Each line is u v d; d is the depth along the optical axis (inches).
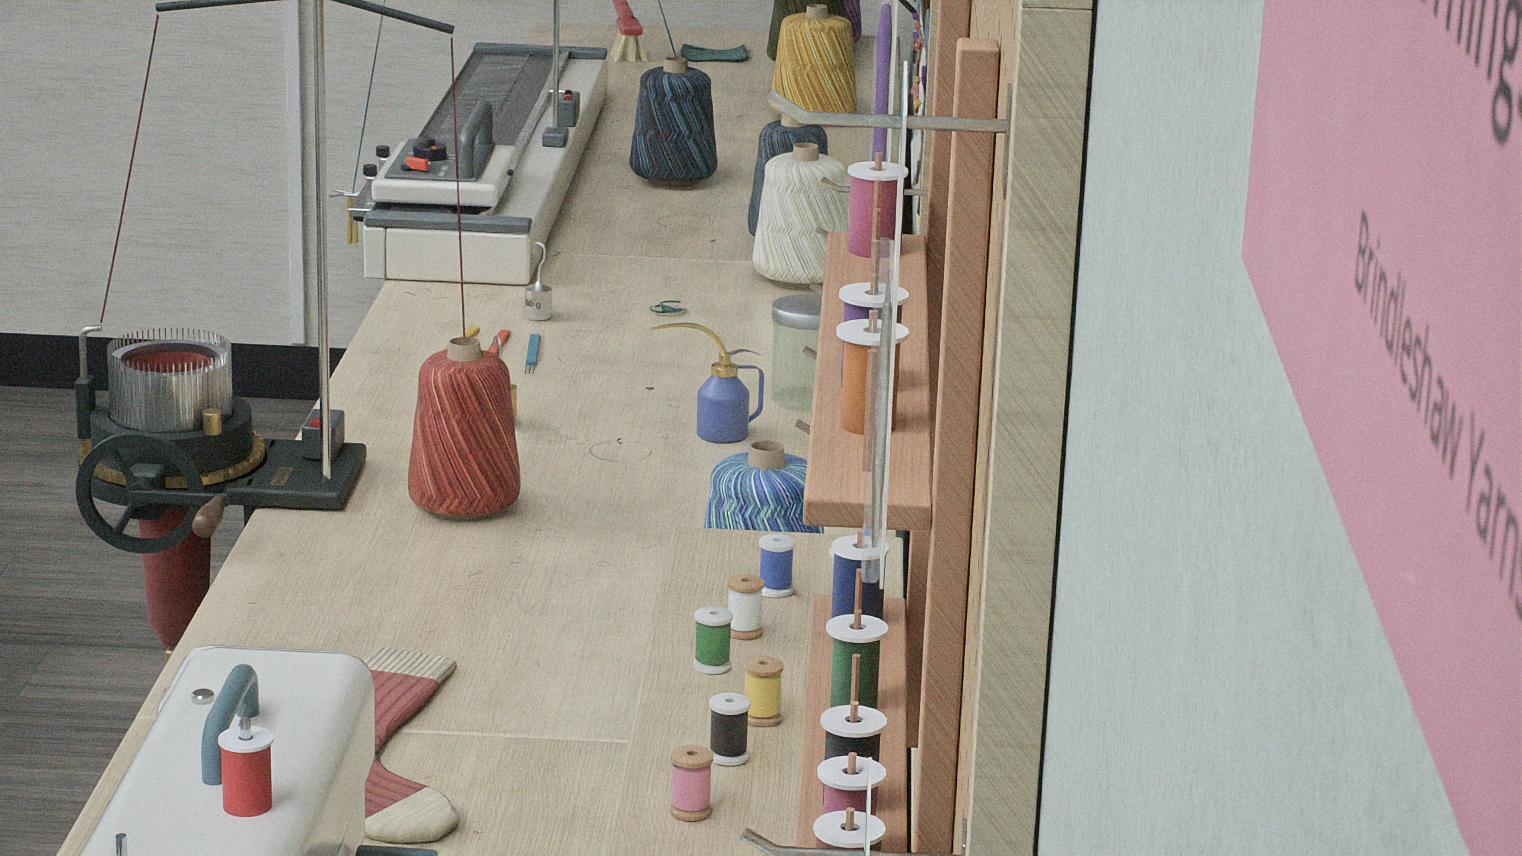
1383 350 13.64
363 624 103.93
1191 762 21.15
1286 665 16.80
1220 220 20.91
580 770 93.71
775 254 142.70
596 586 107.87
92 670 171.51
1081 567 32.05
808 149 142.36
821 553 94.85
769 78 186.32
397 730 96.11
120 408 114.17
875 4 206.08
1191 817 21.00
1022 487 35.29
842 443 48.20
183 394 113.48
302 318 214.77
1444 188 12.37
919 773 47.25
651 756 80.58
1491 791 10.95
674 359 132.87
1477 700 11.27
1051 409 34.96
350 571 108.42
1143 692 24.78
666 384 129.57
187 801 65.58
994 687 36.15
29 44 209.57
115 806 65.42
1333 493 14.88
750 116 176.66
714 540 95.59
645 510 115.21
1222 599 19.82
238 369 216.67
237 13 208.21
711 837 76.25
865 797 50.83
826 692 58.08
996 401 34.97
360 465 117.76
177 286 214.96
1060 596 35.04
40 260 214.76
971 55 43.42
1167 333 24.18
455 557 110.03
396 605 105.61
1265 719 17.54
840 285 56.56
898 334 48.30
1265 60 18.22
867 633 56.69
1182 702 21.88
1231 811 18.87
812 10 174.02
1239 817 18.48
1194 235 22.52
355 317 215.15
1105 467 29.57
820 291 76.14
